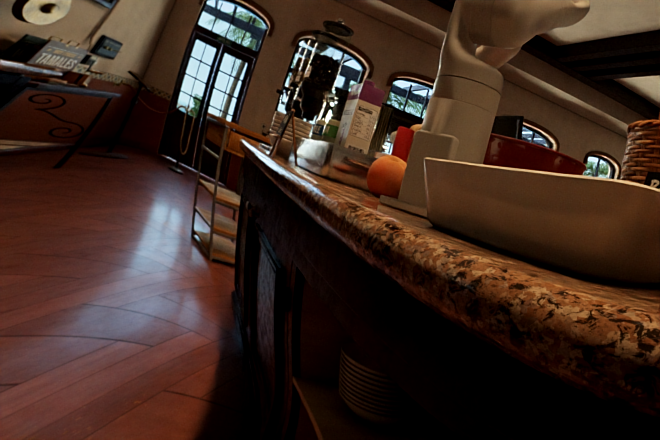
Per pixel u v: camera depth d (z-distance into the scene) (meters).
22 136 3.191
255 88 6.273
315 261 0.593
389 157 0.797
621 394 0.160
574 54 7.967
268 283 0.949
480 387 0.277
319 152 0.937
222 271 2.102
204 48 5.591
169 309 1.338
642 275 0.294
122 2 3.392
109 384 1.000
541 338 0.200
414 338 0.352
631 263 0.285
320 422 0.551
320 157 0.919
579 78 9.021
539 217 0.328
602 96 10.174
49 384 1.012
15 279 1.441
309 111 1.594
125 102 4.387
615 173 11.839
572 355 0.184
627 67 8.182
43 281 1.426
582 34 7.612
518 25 0.626
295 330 0.724
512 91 9.664
